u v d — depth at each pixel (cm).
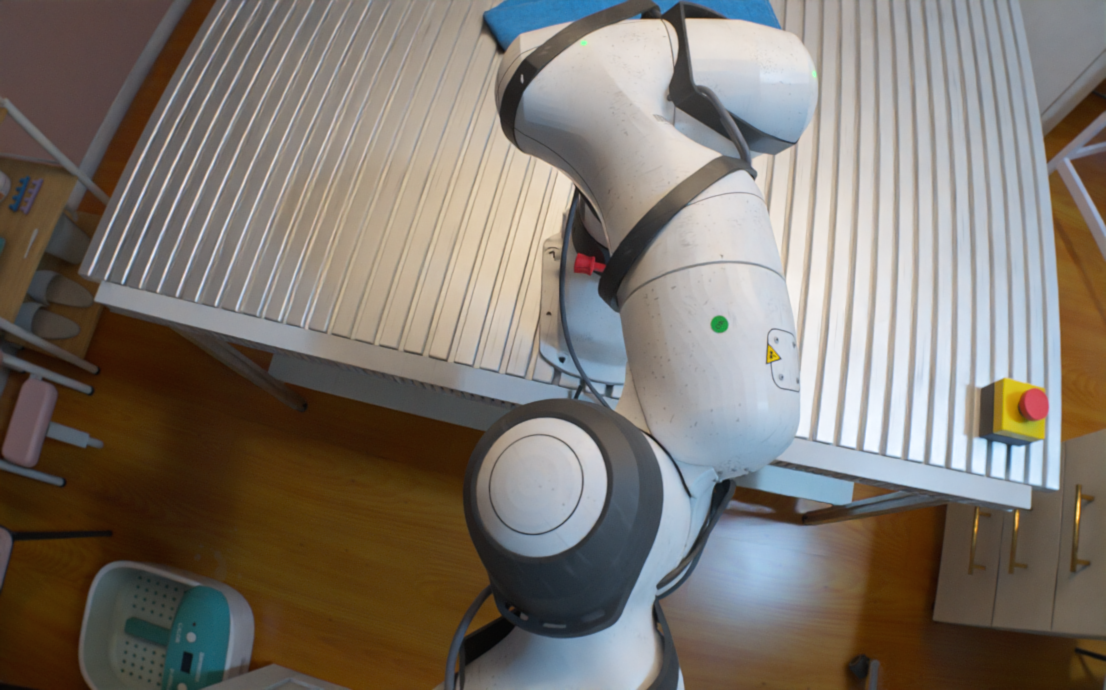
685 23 46.6
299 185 85.5
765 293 38.8
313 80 91.4
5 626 147.3
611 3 93.5
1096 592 96.3
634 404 41.2
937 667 153.7
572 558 30.8
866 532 164.0
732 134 45.0
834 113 91.7
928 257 85.4
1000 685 152.0
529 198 85.7
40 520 156.8
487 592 41.5
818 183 87.9
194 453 164.6
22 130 153.9
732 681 152.7
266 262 82.2
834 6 98.3
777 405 36.9
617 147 43.9
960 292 84.0
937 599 149.0
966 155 92.2
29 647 146.3
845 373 80.7
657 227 40.4
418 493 164.1
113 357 171.2
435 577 158.3
